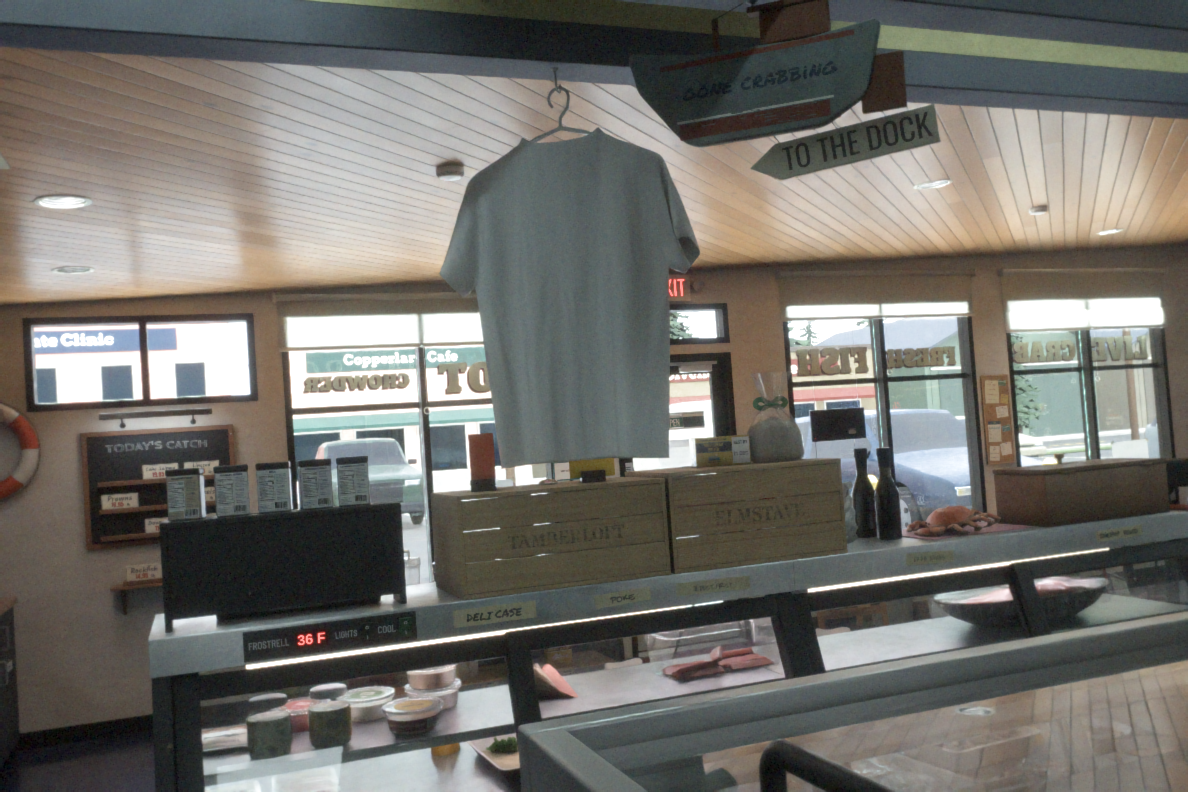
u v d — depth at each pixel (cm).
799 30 179.5
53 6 174.5
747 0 182.8
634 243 205.4
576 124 367.3
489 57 201.6
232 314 661.1
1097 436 910.7
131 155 348.7
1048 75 251.3
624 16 211.8
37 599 613.9
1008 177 547.6
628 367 202.9
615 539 207.6
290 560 189.6
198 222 455.8
